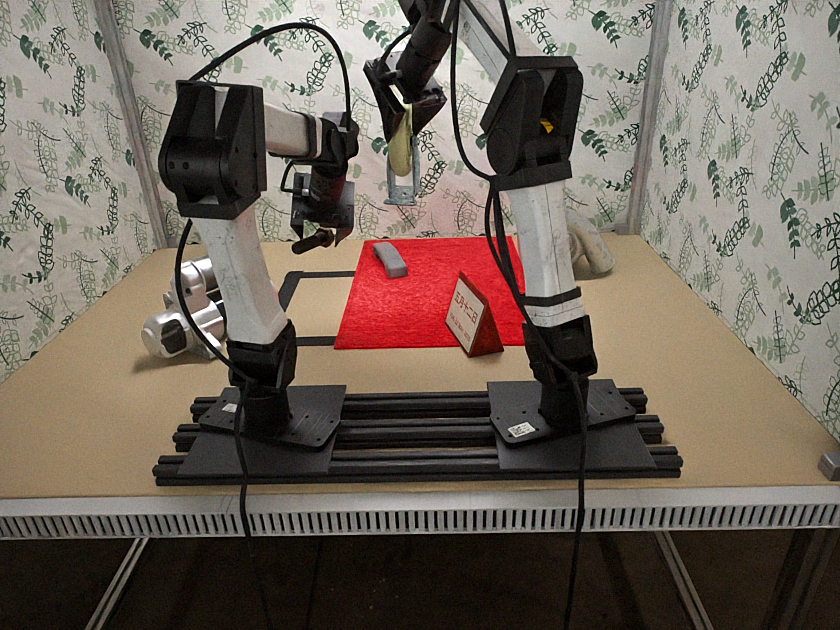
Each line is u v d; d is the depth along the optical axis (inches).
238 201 25.31
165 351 40.95
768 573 60.08
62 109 47.60
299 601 59.19
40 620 58.36
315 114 57.67
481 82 56.08
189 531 29.82
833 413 32.06
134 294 52.70
